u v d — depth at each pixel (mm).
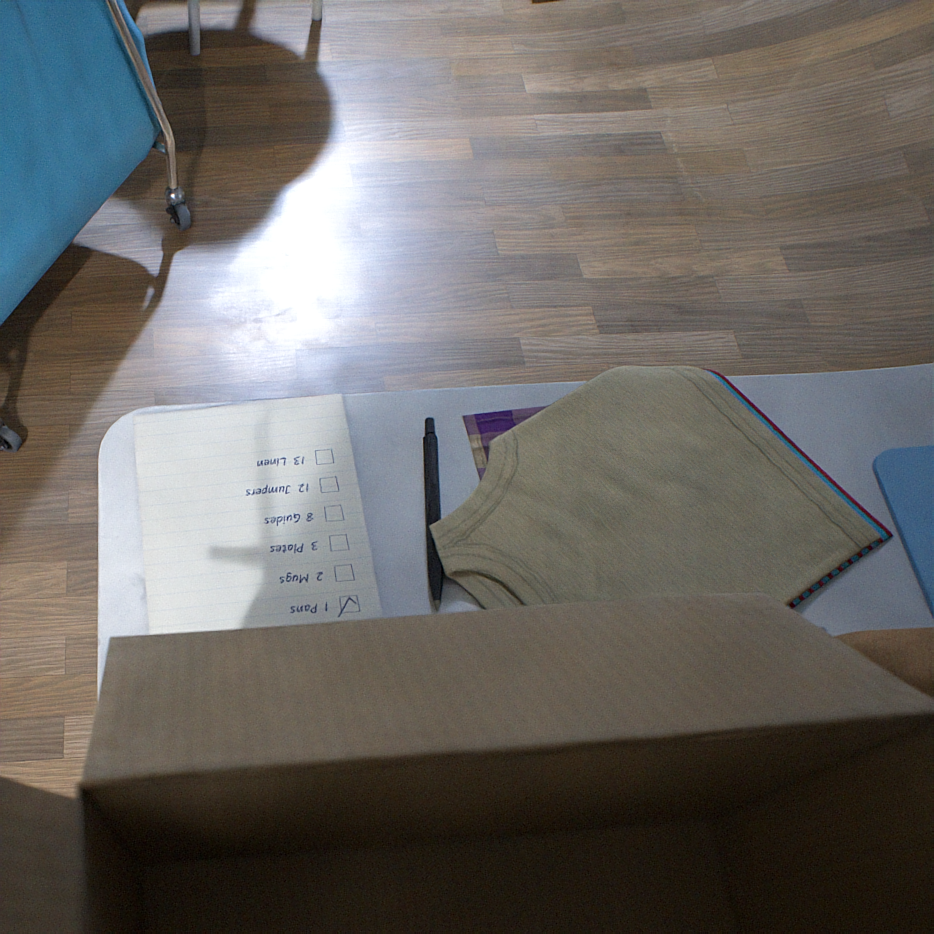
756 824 462
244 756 334
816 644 384
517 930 486
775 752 361
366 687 377
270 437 609
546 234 1666
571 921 487
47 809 309
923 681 491
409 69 1858
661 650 389
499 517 584
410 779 355
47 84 1290
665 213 1685
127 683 393
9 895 281
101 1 1317
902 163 1707
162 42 1910
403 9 1937
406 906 493
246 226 1687
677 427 609
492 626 422
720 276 1621
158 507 590
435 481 588
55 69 1293
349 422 622
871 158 1718
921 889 353
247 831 436
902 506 583
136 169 1754
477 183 1721
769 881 452
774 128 1763
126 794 344
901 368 631
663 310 1591
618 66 1849
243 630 436
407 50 1883
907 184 1688
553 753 334
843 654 373
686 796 433
